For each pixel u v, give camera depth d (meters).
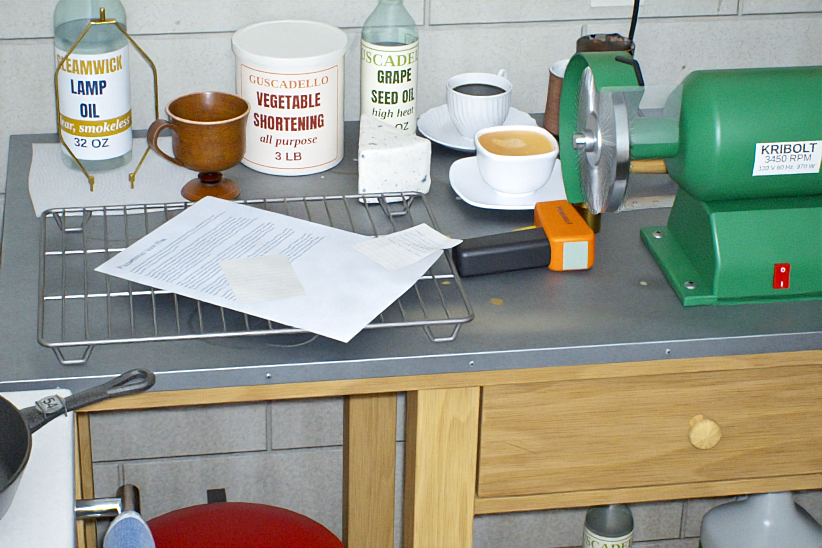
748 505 2.459
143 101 2.284
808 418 1.949
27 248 1.988
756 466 1.966
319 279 1.878
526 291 1.926
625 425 1.915
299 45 2.143
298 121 2.141
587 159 1.921
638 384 1.894
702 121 1.853
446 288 1.928
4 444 1.561
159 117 2.297
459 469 1.906
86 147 2.143
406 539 1.988
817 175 1.881
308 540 2.333
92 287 1.912
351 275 1.888
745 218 1.900
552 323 1.866
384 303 1.835
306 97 2.130
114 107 2.131
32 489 1.554
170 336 1.768
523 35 2.326
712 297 1.903
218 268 1.895
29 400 1.681
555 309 1.892
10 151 2.218
